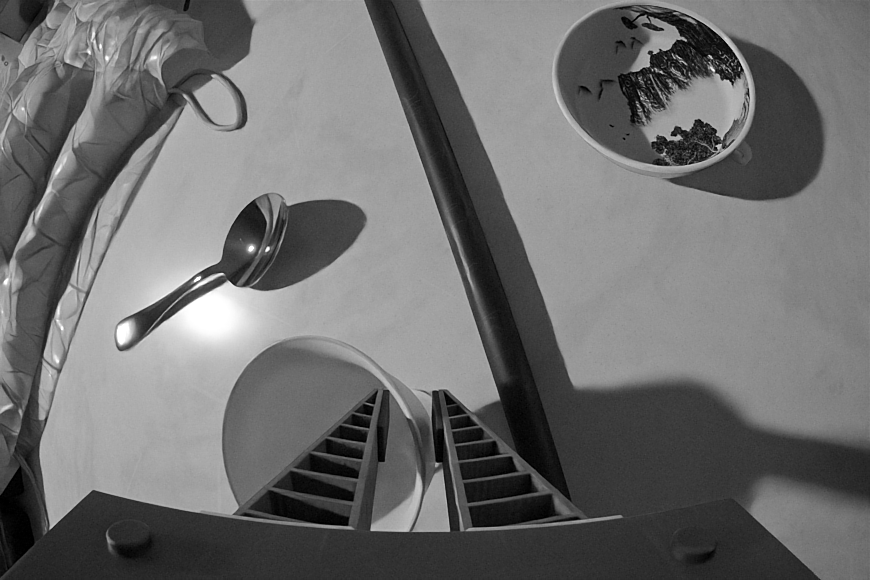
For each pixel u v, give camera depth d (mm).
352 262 243
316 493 95
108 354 316
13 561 323
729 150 155
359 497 86
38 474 363
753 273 175
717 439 172
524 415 188
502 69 229
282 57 287
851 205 157
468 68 236
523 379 192
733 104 171
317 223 254
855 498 139
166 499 275
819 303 161
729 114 174
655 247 193
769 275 172
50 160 325
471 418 134
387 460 191
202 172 298
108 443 307
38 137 301
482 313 200
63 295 351
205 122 300
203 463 265
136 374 299
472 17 240
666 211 192
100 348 322
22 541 349
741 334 174
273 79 286
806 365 160
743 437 167
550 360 203
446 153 218
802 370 161
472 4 241
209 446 264
